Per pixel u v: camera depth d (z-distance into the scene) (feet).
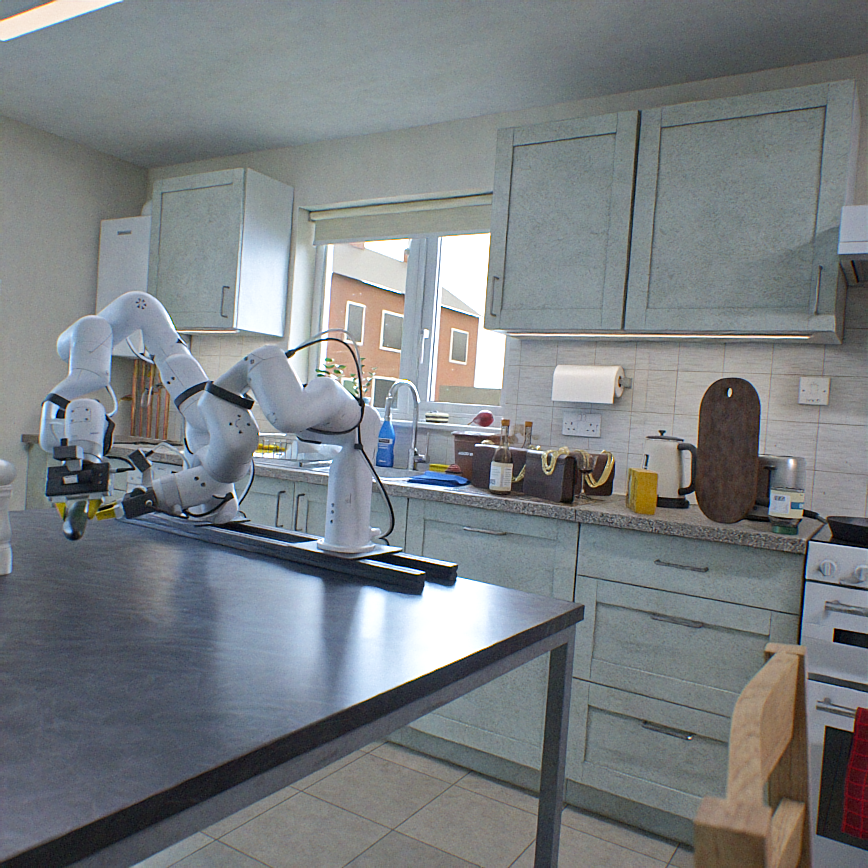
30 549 5.216
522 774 7.854
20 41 8.926
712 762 6.702
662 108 7.843
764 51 7.907
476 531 7.800
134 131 11.743
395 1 7.456
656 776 6.954
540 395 9.608
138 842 2.175
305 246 11.986
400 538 8.429
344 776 7.814
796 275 7.185
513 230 8.703
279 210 11.581
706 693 6.715
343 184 11.337
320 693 3.001
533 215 8.575
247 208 11.031
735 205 7.478
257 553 5.638
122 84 9.968
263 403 4.473
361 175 11.165
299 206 11.782
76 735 2.488
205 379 5.997
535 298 8.548
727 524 6.841
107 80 9.874
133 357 12.710
